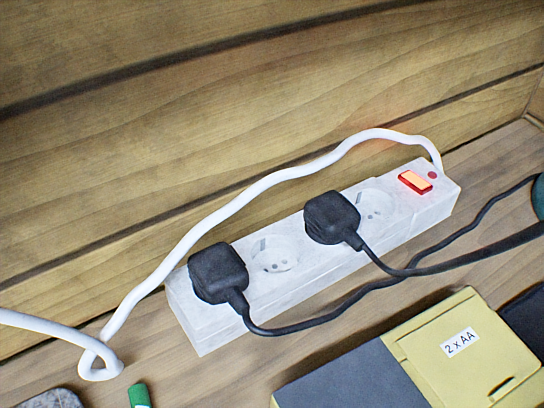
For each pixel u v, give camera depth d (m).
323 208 0.362
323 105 0.353
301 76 0.321
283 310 0.374
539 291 0.392
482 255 0.182
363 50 0.338
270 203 0.398
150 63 0.250
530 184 0.493
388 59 0.360
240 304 0.309
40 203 0.267
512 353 0.305
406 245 0.428
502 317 0.363
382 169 0.467
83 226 0.297
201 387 0.331
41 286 0.309
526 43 0.469
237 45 0.274
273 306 0.359
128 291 0.367
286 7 0.275
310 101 0.342
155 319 0.368
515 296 0.391
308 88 0.332
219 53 0.271
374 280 0.400
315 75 0.327
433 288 0.396
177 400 0.323
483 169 0.507
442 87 0.431
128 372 0.336
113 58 0.235
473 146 0.535
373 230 0.384
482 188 0.485
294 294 0.366
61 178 0.264
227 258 0.326
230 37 0.268
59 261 0.305
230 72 0.285
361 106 0.380
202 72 0.273
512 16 0.419
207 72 0.275
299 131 0.358
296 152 0.372
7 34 0.196
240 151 0.336
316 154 0.389
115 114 0.258
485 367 0.298
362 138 0.371
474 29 0.398
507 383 0.284
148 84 0.258
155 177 0.306
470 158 0.519
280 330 0.302
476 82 0.461
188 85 0.273
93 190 0.284
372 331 0.366
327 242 0.360
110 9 0.217
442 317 0.324
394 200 0.408
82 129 0.252
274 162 0.365
